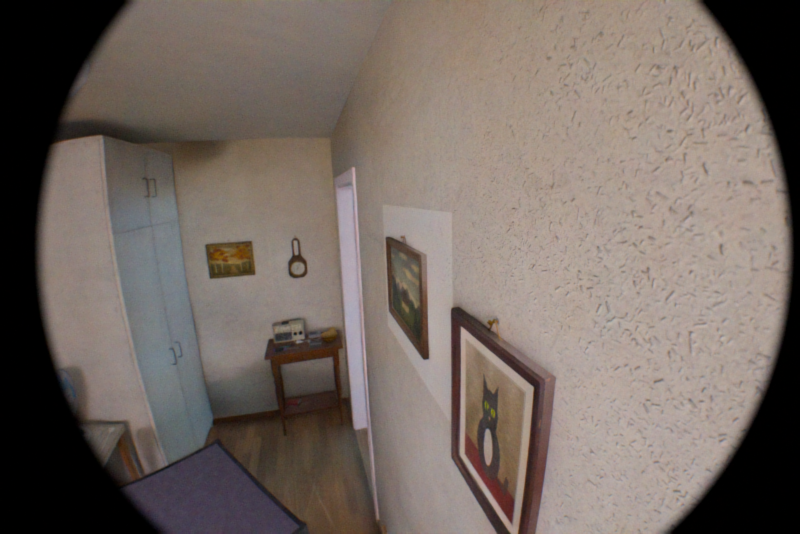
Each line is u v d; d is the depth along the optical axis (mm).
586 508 275
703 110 168
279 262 2708
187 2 643
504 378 392
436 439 681
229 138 2401
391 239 861
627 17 204
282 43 929
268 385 2832
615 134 230
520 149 342
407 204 746
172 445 1827
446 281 555
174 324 2153
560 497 311
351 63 1128
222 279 2587
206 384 2661
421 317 660
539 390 314
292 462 2334
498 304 408
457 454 544
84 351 1484
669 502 193
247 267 2627
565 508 303
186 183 2396
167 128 1867
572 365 292
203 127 1951
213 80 1173
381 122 923
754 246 148
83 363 1487
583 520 277
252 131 2211
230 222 2543
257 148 2521
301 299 2811
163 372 1887
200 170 2415
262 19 777
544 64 293
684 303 191
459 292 516
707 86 162
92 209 1418
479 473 474
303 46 963
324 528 1802
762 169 140
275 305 2750
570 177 279
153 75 1034
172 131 1965
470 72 425
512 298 378
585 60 247
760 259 145
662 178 199
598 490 262
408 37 646
